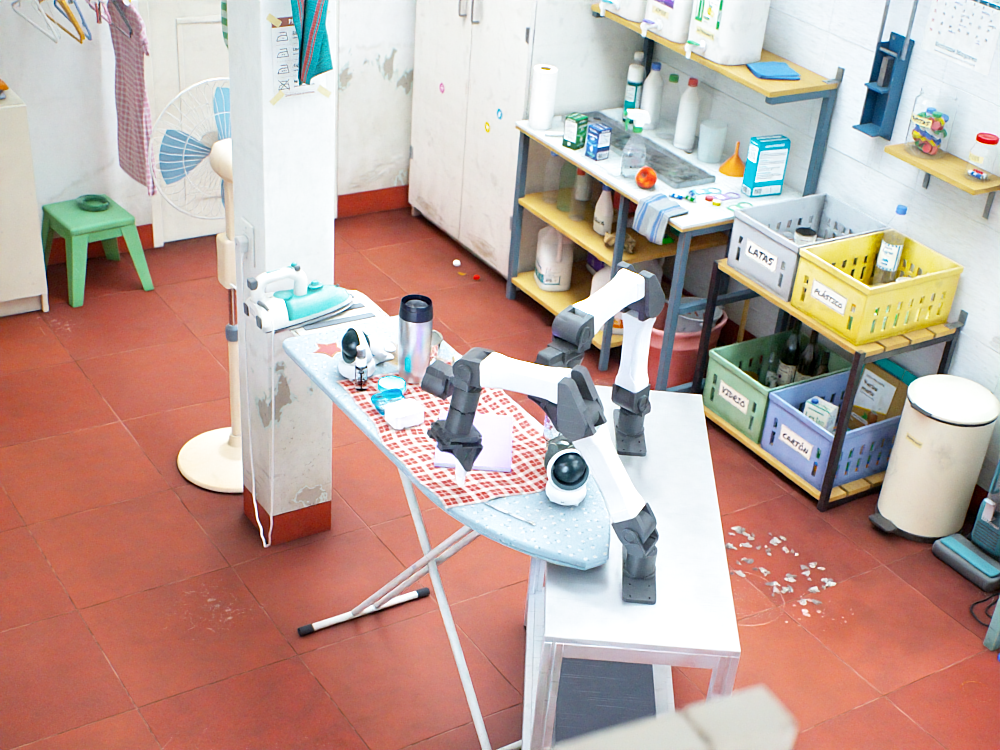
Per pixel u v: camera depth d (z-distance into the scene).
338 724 3.674
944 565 4.535
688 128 5.260
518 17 5.277
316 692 3.764
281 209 3.683
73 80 5.315
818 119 4.858
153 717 3.628
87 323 5.283
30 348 5.092
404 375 3.428
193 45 5.526
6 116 4.848
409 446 3.207
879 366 4.921
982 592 4.434
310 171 3.672
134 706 3.655
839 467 4.714
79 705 3.638
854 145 4.817
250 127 3.593
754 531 4.588
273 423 3.711
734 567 4.414
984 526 4.474
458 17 5.617
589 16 5.351
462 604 4.131
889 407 4.901
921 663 4.115
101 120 5.454
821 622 4.228
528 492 3.099
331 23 3.489
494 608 4.130
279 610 4.027
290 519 4.254
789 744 0.884
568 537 2.978
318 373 3.438
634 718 3.435
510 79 5.425
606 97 5.598
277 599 4.067
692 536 3.127
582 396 2.857
